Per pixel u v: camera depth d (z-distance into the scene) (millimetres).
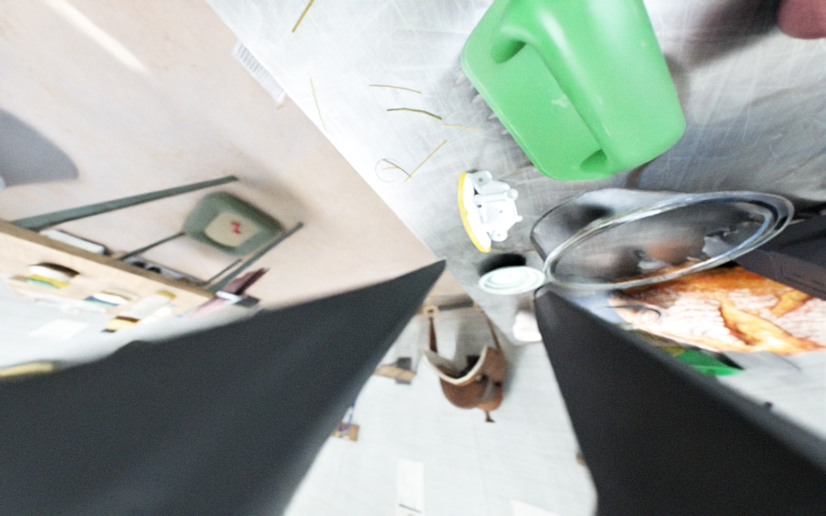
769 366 458
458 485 1098
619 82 73
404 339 2122
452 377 1215
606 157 113
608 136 90
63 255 524
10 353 1371
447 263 295
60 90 793
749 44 105
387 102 139
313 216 1256
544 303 64
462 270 307
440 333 1952
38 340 1469
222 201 1108
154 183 1144
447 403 1441
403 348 2034
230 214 1234
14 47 696
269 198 1164
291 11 109
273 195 1143
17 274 665
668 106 77
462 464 1155
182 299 744
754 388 569
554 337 55
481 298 381
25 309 1483
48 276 594
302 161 957
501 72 101
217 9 111
